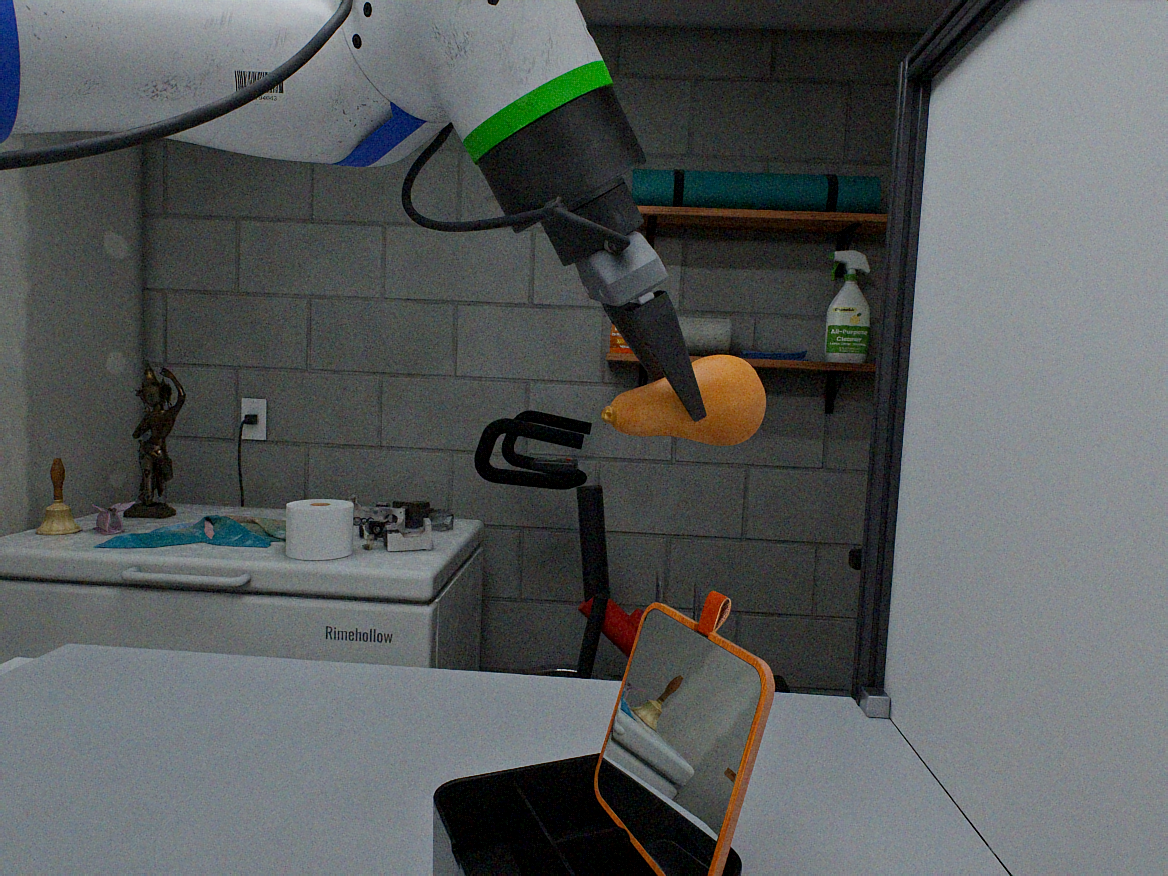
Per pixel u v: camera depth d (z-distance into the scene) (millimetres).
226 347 2068
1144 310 488
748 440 2018
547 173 452
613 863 552
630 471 2040
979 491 703
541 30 431
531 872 565
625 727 618
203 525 1635
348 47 474
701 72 1952
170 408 1807
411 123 506
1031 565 607
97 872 569
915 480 860
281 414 2074
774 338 1994
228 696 880
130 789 681
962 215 770
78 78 384
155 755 741
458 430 2054
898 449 905
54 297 1749
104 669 941
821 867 614
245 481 2094
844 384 1994
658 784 559
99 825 626
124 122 422
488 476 1545
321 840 619
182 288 2061
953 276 784
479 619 1968
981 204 728
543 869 542
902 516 894
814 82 1940
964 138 774
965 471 734
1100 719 512
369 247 2028
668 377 494
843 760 794
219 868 579
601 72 458
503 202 483
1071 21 589
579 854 539
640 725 600
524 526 2065
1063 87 596
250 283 2051
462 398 2047
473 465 2059
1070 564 555
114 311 1957
